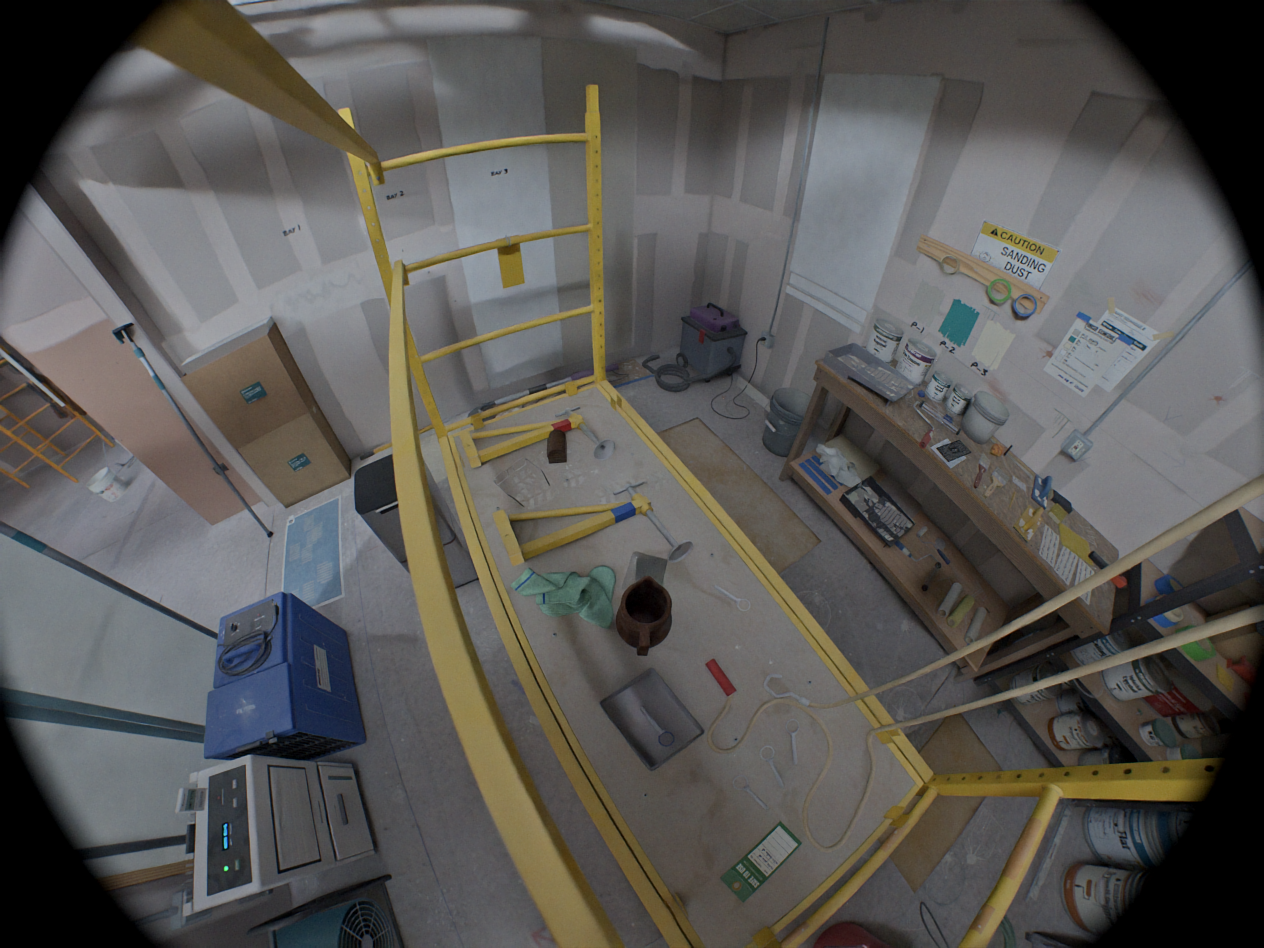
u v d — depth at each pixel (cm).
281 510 201.8
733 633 88.7
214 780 55.3
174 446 141.6
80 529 170.0
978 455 120.3
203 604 146.9
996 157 79.0
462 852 93.5
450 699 18.4
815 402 176.4
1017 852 25.2
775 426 225.2
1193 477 55.8
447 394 248.2
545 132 155.6
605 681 81.0
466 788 111.9
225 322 128.0
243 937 45.9
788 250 201.7
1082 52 41.1
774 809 58.4
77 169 51.3
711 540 107.5
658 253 251.9
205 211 91.8
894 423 132.9
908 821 49.7
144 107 54.8
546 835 13.6
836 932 67.0
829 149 140.1
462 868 89.1
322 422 195.5
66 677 43.2
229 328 131.2
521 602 94.2
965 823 86.3
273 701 83.5
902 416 134.9
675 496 118.2
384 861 85.5
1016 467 116.0
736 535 108.4
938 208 110.8
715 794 62.1
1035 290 89.3
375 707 129.7
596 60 132.9
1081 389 86.0
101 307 77.8
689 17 122.6
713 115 182.6
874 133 115.3
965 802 92.1
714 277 276.6
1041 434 107.3
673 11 116.9
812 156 150.9
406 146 127.5
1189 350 50.0
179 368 119.4
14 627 34.9
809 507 210.0
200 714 82.0
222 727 72.8
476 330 227.6
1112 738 75.9
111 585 63.3
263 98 9.7
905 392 135.9
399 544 134.2
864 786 58.7
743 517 205.6
